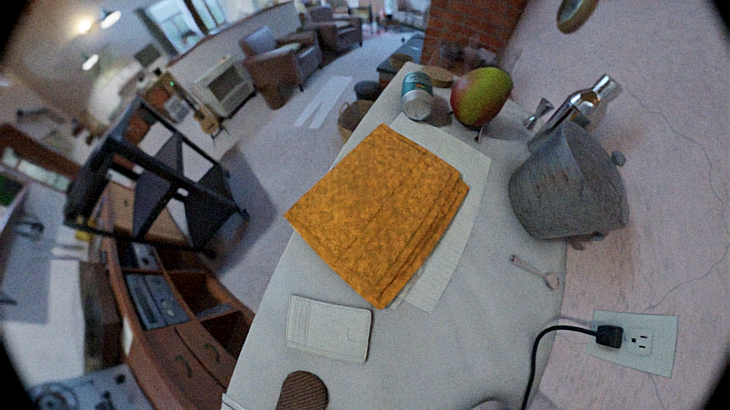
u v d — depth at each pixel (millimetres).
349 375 140
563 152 116
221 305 703
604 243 113
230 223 1113
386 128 265
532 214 180
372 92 1290
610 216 73
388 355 152
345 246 196
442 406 112
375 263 187
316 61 1775
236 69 1364
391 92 337
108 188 437
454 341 154
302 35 1457
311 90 1763
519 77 487
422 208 212
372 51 2259
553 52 257
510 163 259
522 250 195
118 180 1029
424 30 2847
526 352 128
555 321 139
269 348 150
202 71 1098
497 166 256
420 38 1692
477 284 183
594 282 109
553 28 229
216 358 338
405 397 124
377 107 314
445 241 208
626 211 68
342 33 1835
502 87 184
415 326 167
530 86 404
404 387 131
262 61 1285
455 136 282
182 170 576
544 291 163
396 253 191
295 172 1281
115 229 362
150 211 454
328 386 132
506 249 198
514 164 258
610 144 120
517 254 193
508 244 201
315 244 197
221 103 1418
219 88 1350
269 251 1033
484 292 177
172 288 487
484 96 204
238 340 680
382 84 1413
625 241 78
